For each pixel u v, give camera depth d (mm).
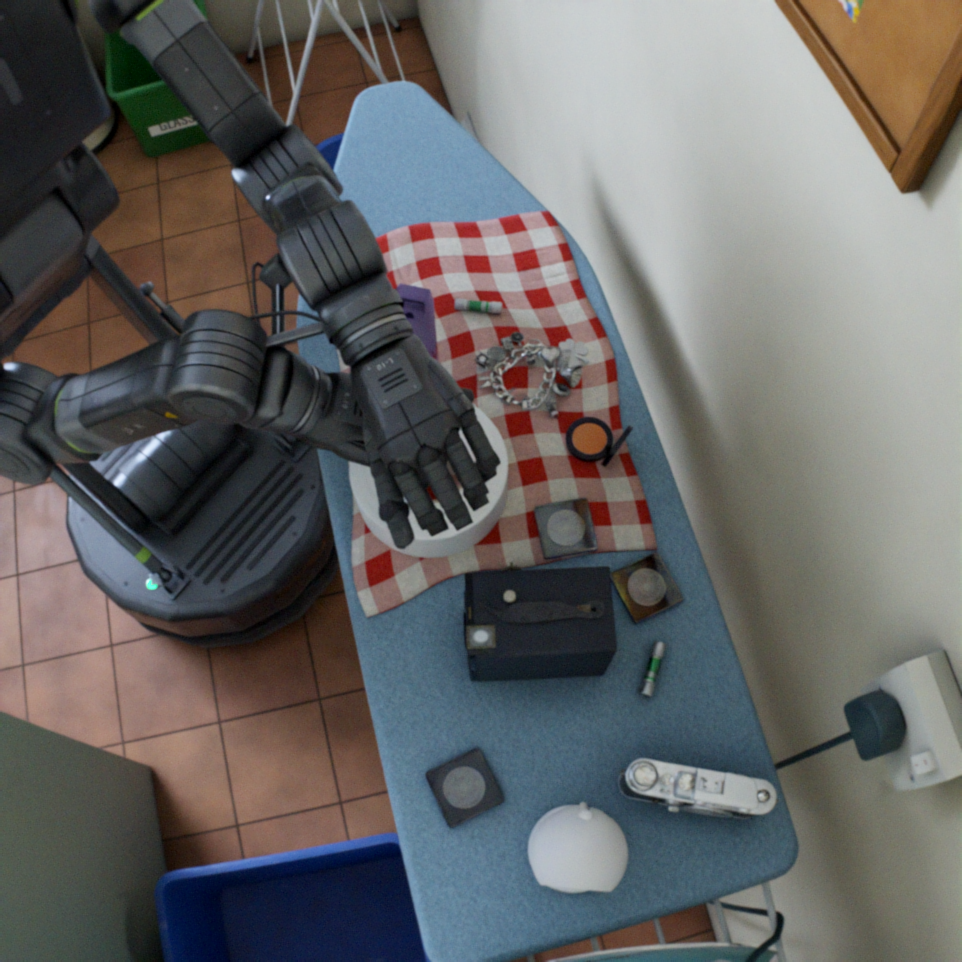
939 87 443
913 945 718
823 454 737
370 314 670
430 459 651
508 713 834
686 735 822
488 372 988
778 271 739
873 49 501
